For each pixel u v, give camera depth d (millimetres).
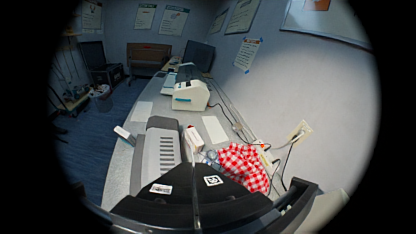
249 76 544
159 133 214
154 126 220
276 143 318
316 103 172
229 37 792
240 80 629
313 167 119
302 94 232
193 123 398
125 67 1390
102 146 349
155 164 137
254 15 418
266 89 419
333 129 96
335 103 100
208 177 52
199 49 952
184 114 425
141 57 1300
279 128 323
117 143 154
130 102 1064
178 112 420
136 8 653
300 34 188
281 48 306
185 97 395
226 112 564
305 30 154
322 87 148
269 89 400
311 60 177
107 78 782
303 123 214
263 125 415
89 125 343
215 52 1118
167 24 1244
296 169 180
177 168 62
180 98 382
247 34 537
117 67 995
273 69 372
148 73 1811
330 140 97
